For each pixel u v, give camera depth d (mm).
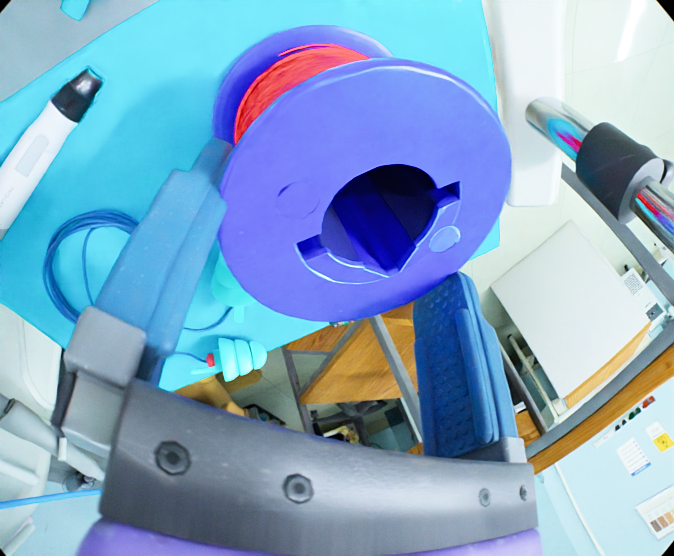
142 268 61
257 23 118
